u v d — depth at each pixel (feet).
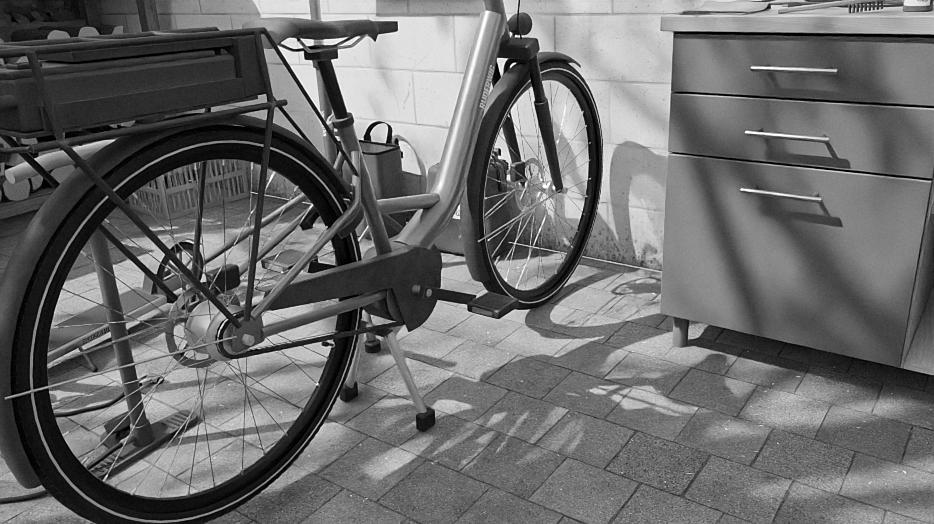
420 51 9.214
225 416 5.953
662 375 6.248
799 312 5.798
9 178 4.528
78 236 3.624
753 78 5.463
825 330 5.727
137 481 5.234
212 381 6.471
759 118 5.525
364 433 5.656
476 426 5.678
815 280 5.654
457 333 7.114
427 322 7.358
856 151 5.223
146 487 5.168
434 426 5.702
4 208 10.313
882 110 5.056
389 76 9.614
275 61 10.723
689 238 6.127
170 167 3.998
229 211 11.052
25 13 11.919
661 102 7.681
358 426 5.744
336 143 4.781
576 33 7.978
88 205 3.635
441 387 6.222
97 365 6.828
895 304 5.385
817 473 5.006
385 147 9.579
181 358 4.213
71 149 3.311
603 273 8.301
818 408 5.705
